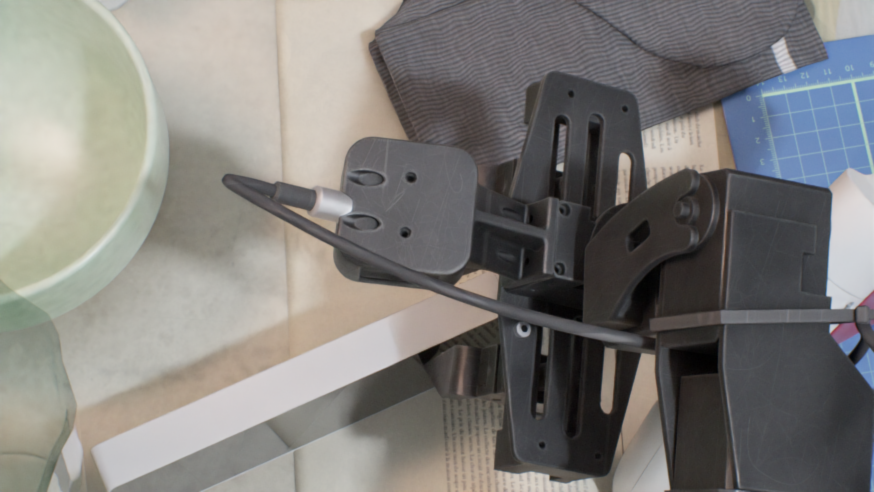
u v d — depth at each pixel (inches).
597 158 39.56
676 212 34.42
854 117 44.83
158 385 43.74
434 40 44.89
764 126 44.81
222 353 43.89
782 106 44.91
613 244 35.79
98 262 41.00
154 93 41.58
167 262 44.38
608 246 35.89
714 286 33.96
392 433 43.43
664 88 44.84
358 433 43.44
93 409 43.63
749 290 33.90
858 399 34.64
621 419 38.25
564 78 38.79
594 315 35.94
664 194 34.87
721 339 33.68
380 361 41.01
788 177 44.53
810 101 44.93
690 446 34.47
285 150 44.93
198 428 40.73
